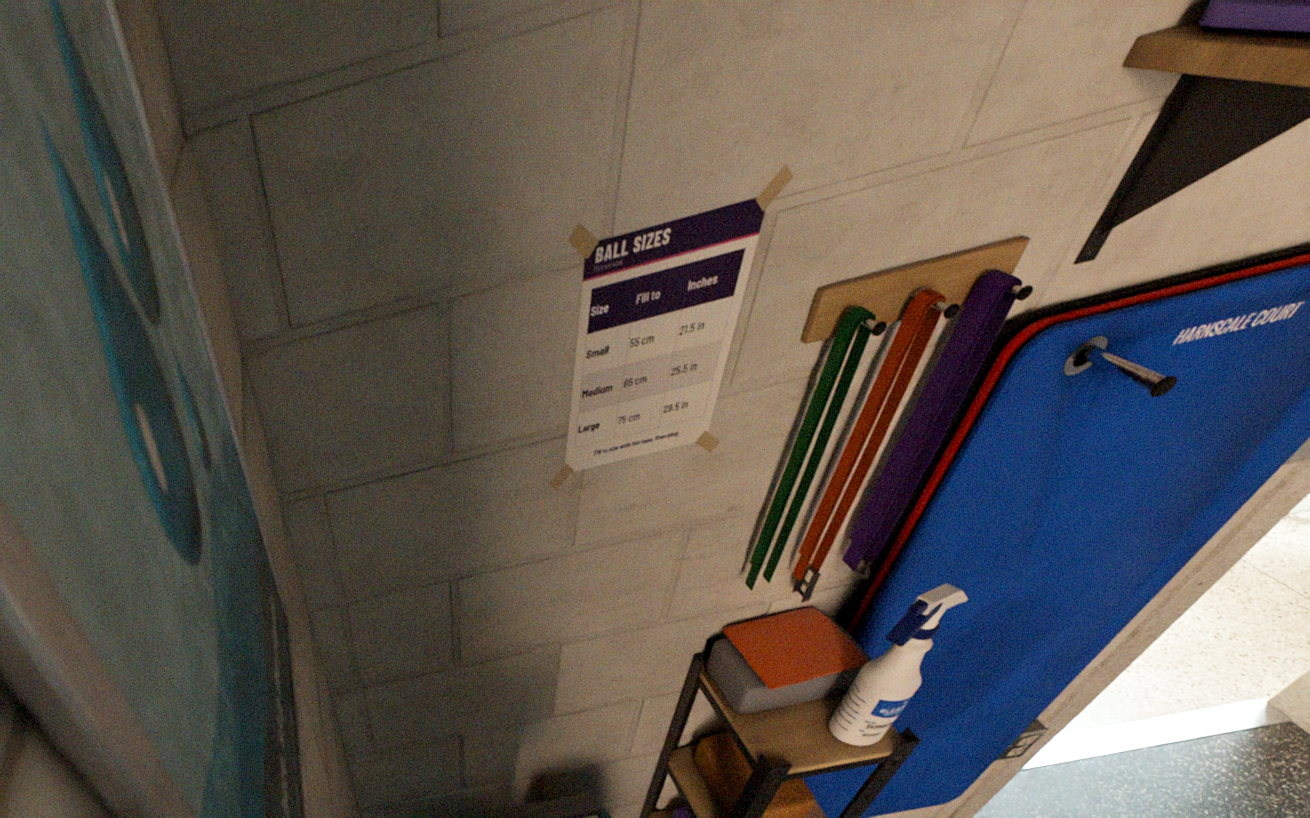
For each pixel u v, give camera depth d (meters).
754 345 0.891
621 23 0.650
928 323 0.842
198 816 0.233
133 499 0.227
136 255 0.301
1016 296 0.795
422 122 0.691
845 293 0.836
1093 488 1.027
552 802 0.959
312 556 1.079
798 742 1.178
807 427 0.936
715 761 1.428
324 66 0.655
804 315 0.868
